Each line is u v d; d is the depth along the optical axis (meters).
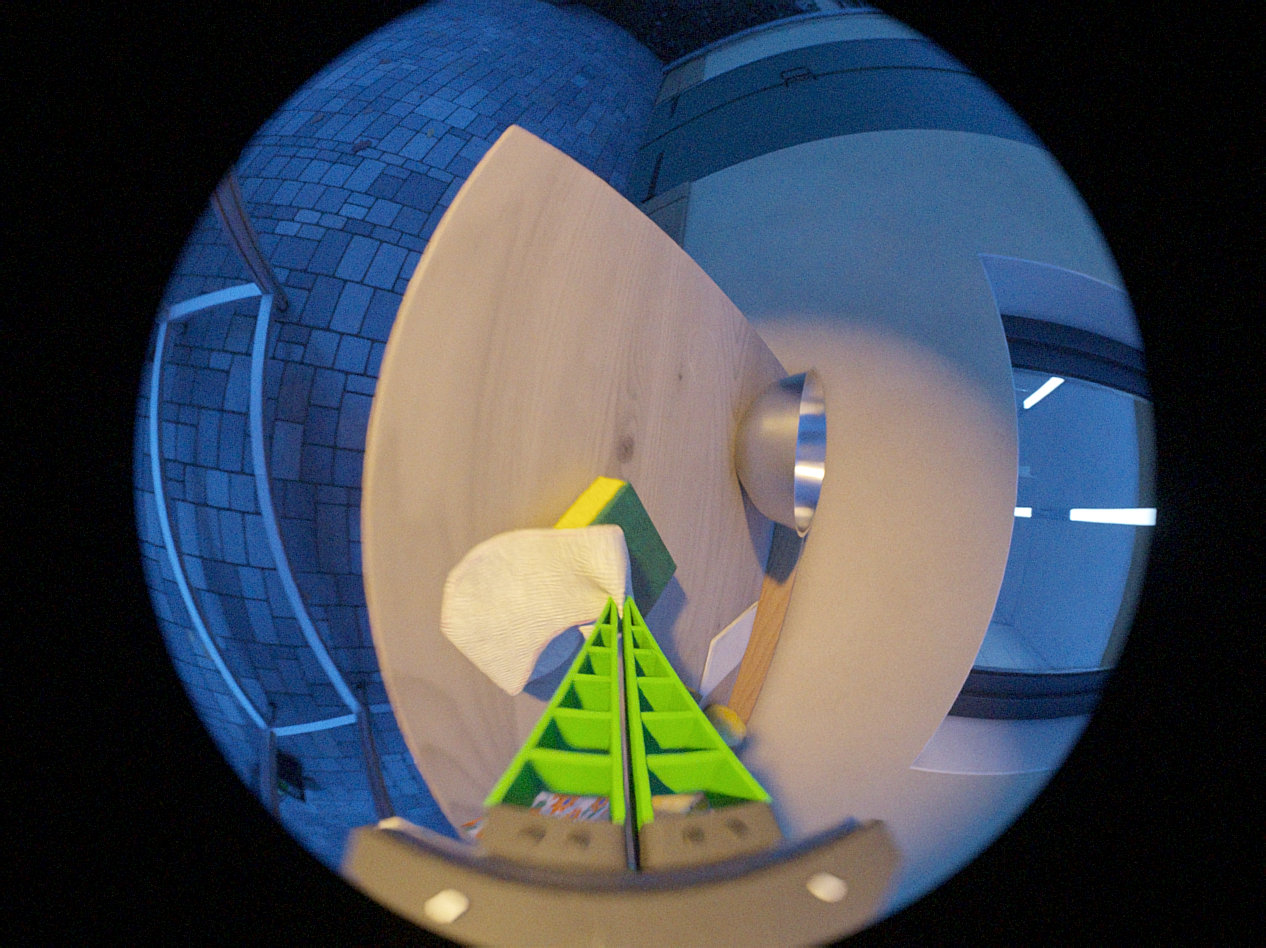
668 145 0.969
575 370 0.181
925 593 0.340
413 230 0.552
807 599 0.492
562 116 0.758
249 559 0.283
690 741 0.066
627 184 1.141
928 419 0.372
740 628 0.455
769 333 0.605
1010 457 0.251
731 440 0.351
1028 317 0.264
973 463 0.307
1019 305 0.262
